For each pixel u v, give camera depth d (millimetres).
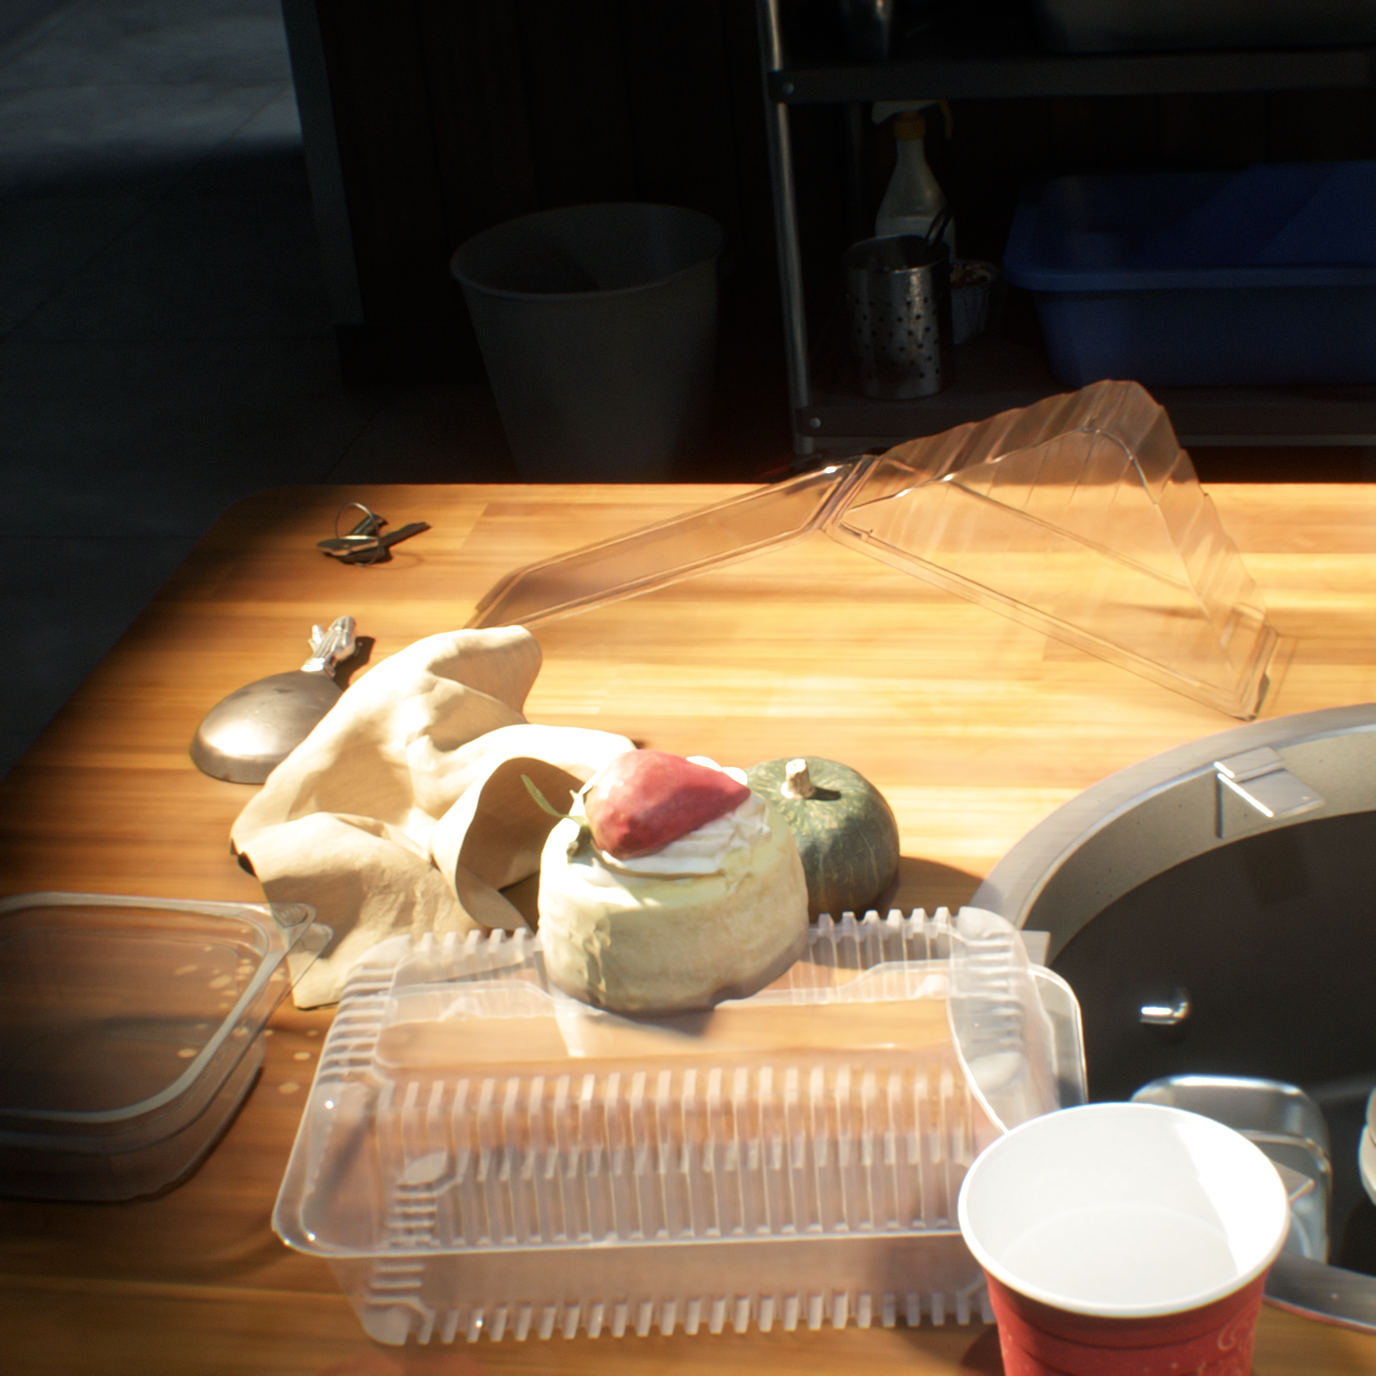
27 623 3015
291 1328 858
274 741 1163
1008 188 3268
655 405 3110
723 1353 831
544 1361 835
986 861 1057
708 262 3071
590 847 824
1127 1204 744
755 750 1147
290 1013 1009
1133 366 2922
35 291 3972
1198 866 1117
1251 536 1280
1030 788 1101
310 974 1018
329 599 1308
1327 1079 1188
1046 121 3223
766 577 1287
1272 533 1281
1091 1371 688
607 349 3053
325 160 3415
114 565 3127
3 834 1141
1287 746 1110
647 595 1282
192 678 1249
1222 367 2906
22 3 5317
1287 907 1145
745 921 825
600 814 817
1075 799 1086
